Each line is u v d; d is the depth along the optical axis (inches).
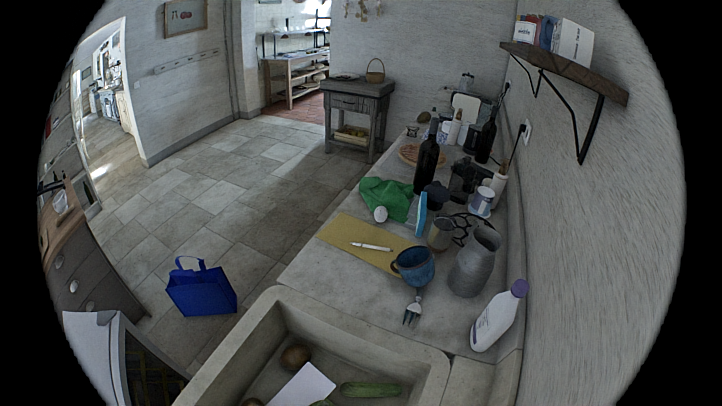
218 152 122.91
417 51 98.98
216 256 72.36
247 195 96.60
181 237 76.62
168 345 47.89
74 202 32.66
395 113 118.80
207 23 108.32
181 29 95.30
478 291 25.87
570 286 14.43
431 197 36.01
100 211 80.92
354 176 110.75
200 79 121.41
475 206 37.11
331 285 27.08
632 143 9.73
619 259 9.52
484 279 24.43
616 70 11.11
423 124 65.02
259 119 158.89
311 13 183.03
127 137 142.21
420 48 97.75
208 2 101.23
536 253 23.36
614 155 12.09
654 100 6.36
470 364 20.36
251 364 23.00
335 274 28.24
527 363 15.72
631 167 9.79
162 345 47.38
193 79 117.12
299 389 22.72
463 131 54.85
